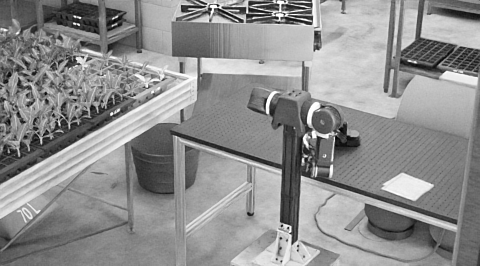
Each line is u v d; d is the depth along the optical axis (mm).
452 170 3809
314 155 3484
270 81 6345
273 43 5254
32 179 3669
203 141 4054
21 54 4650
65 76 4377
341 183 3694
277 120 3486
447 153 3955
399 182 3697
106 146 4063
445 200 3578
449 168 3825
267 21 5275
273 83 6312
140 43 7288
